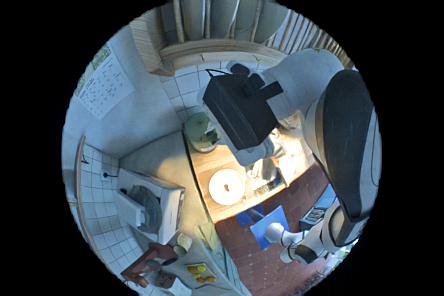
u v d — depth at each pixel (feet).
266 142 0.545
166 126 1.754
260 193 1.633
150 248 1.006
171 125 1.801
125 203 0.630
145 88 0.804
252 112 0.212
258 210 4.112
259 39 0.277
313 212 3.438
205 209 1.676
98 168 0.822
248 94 0.206
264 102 0.242
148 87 0.820
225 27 0.175
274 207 4.193
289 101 0.281
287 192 4.455
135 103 0.899
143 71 0.570
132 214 0.606
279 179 1.727
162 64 0.291
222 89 0.185
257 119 0.216
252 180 1.705
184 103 1.394
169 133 2.014
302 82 0.202
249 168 1.773
